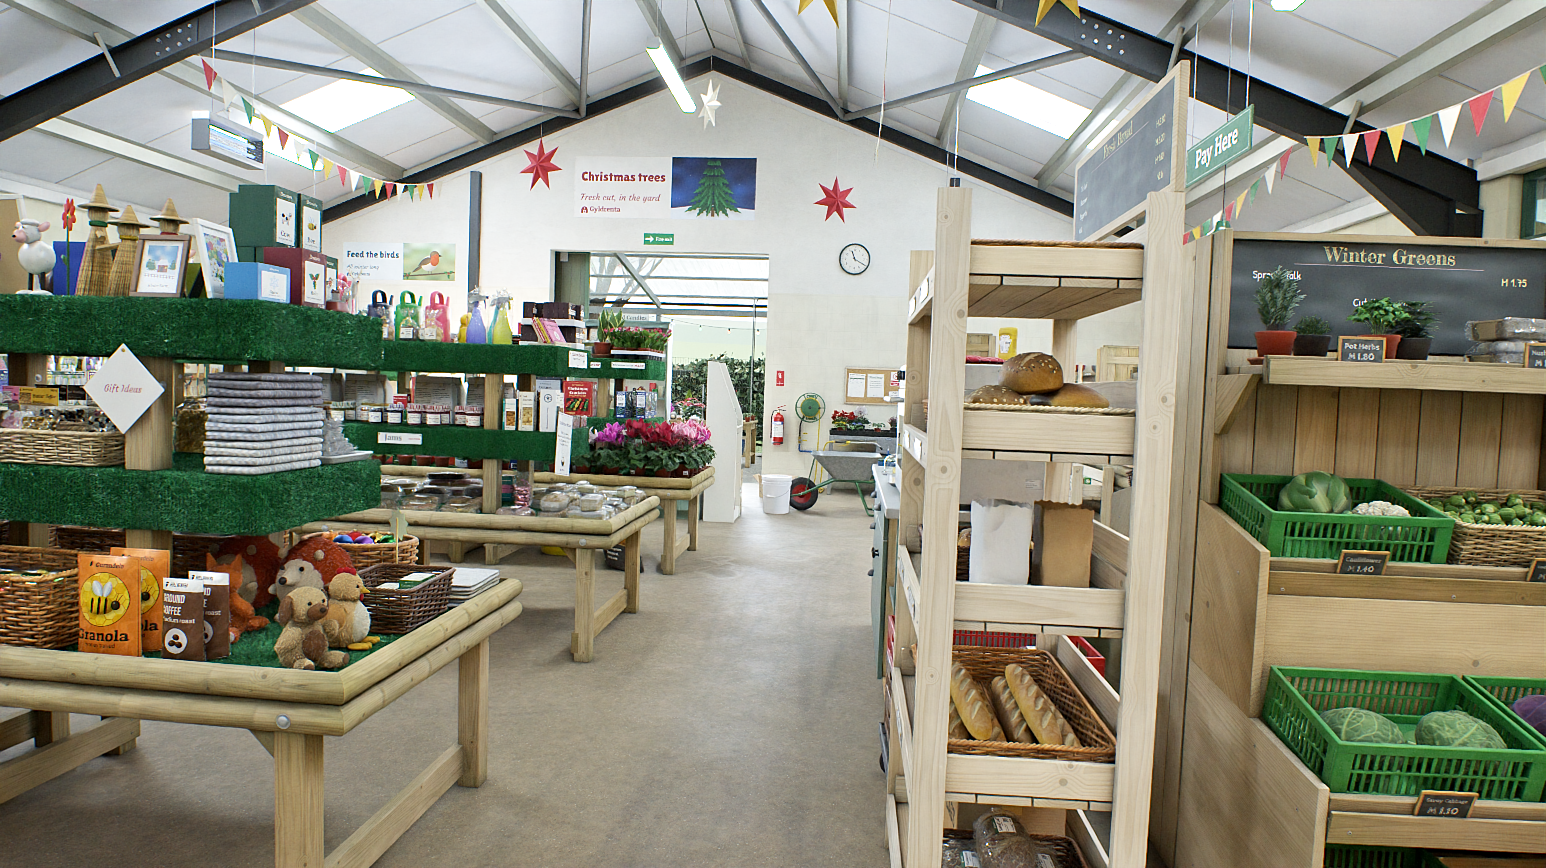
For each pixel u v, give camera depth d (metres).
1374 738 1.684
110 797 2.545
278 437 2.108
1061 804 1.690
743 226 11.383
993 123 9.790
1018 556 1.881
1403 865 2.007
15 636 1.928
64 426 2.259
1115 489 5.477
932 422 1.657
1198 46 6.453
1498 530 1.933
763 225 11.361
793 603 5.247
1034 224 11.076
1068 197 11.026
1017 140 9.991
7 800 2.489
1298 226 8.785
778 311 11.395
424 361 4.214
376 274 11.821
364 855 2.156
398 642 2.046
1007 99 9.187
